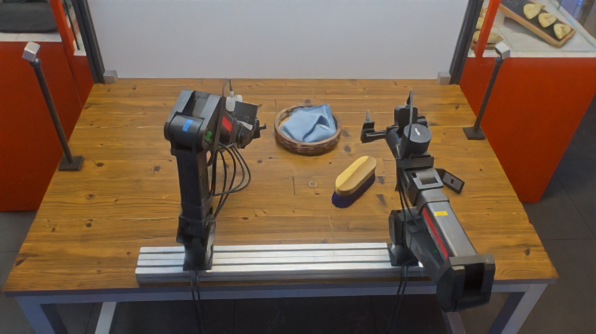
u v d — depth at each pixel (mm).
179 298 1287
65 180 1490
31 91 2068
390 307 2209
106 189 1469
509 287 1333
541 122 2337
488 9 1960
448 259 944
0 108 2114
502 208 1473
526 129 2360
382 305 2215
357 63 1914
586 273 2386
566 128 2371
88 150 1593
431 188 1073
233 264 1246
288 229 1383
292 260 1256
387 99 1864
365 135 1217
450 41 1872
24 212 2534
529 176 2574
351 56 1892
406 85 1939
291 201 1462
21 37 1939
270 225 1391
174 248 1270
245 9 1746
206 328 2102
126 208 1418
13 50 1941
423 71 1954
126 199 1443
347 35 1833
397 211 1226
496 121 2317
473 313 2203
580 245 2512
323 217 1420
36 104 2111
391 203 1471
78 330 2075
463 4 1777
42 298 1254
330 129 1653
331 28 1811
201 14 1749
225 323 2122
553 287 2320
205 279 1241
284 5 1743
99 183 1486
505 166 2516
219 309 2170
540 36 2179
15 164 2323
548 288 2315
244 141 1265
